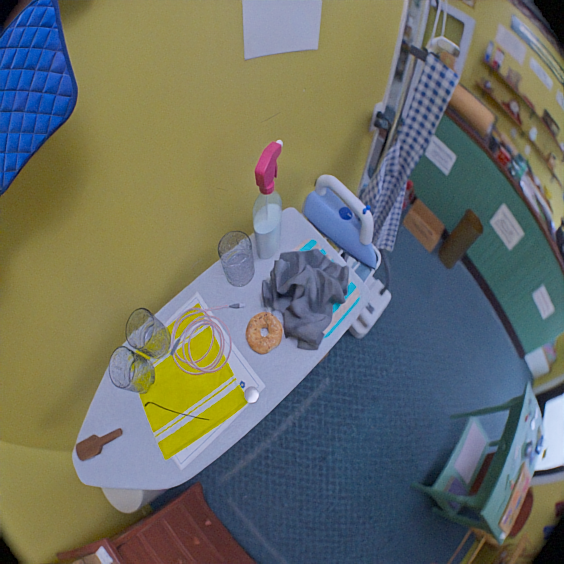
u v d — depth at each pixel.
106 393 0.442
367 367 1.304
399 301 1.488
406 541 0.755
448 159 1.320
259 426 1.169
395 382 1.253
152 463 0.384
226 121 0.393
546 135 0.724
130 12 0.133
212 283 0.579
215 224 0.571
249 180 0.555
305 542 0.849
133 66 0.200
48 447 0.437
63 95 0.121
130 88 0.221
